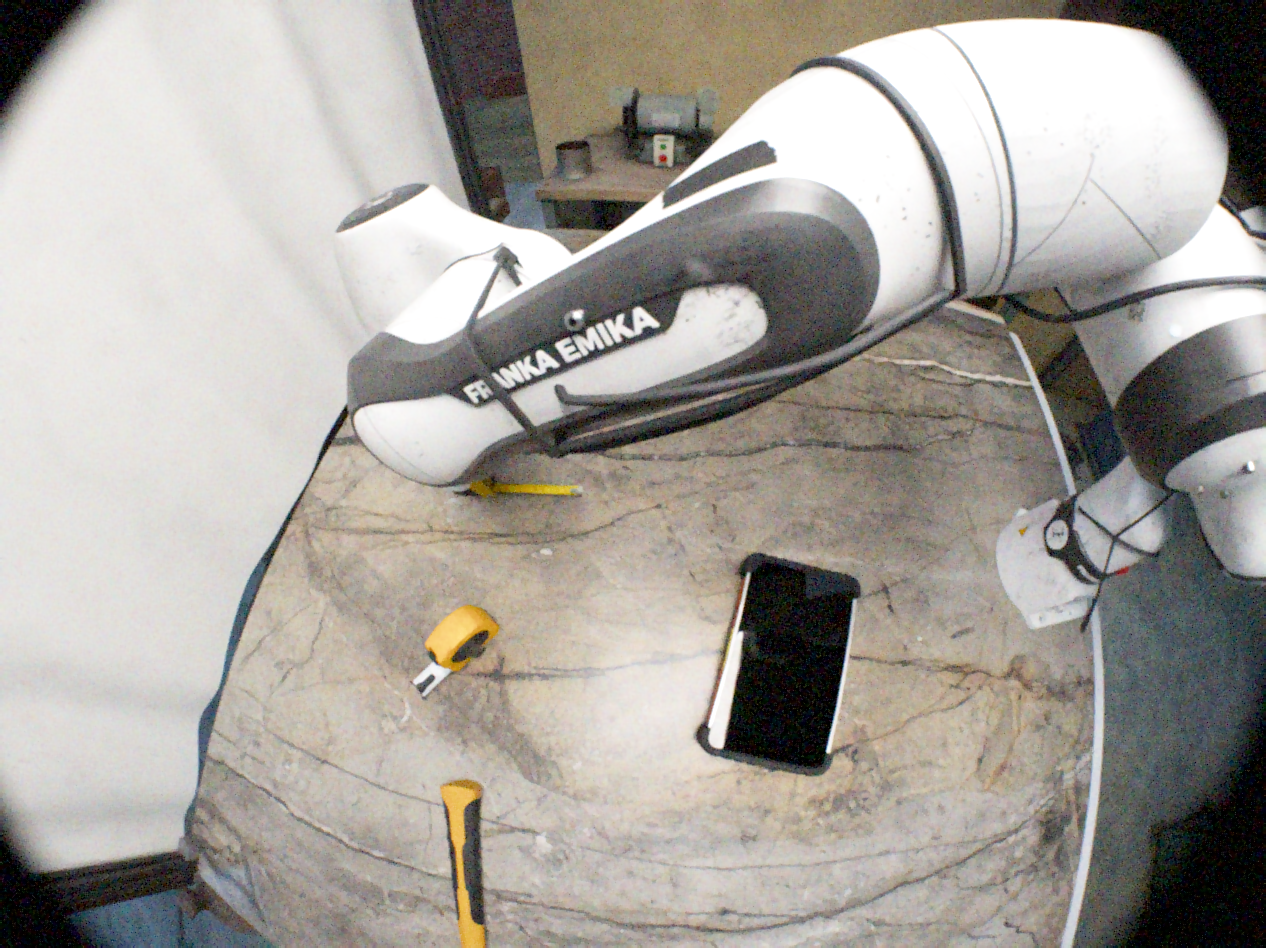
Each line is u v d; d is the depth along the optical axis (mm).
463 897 267
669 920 269
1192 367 52
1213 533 114
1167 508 182
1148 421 76
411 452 180
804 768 311
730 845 308
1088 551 271
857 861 275
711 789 341
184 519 364
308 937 231
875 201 83
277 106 309
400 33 420
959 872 234
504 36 4315
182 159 229
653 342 118
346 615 454
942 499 471
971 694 343
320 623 449
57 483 191
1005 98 51
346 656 428
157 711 301
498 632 439
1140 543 204
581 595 455
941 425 529
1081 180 50
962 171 71
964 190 74
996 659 356
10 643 117
